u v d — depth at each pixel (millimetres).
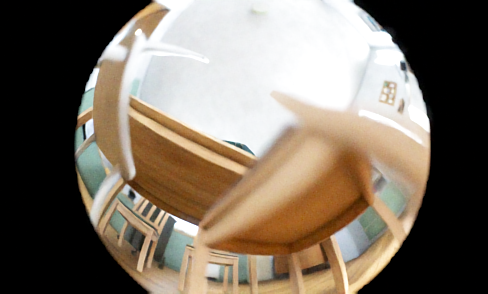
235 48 1683
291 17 1199
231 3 933
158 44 113
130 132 404
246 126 2486
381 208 127
